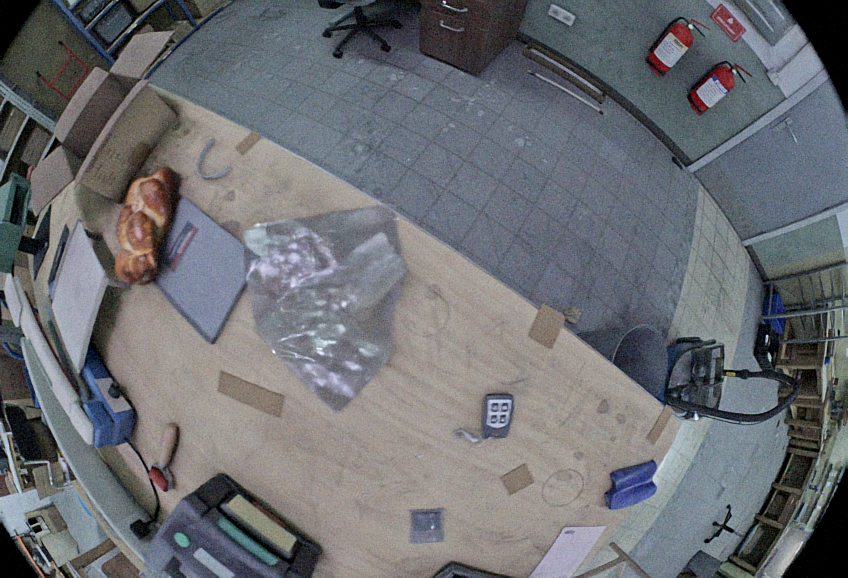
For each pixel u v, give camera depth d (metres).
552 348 0.361
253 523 0.270
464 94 1.393
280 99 1.392
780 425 1.068
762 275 1.254
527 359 0.359
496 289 0.370
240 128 0.403
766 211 0.910
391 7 1.522
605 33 1.008
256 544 0.229
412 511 0.332
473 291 0.370
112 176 0.336
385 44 1.390
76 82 0.845
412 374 0.357
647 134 1.399
